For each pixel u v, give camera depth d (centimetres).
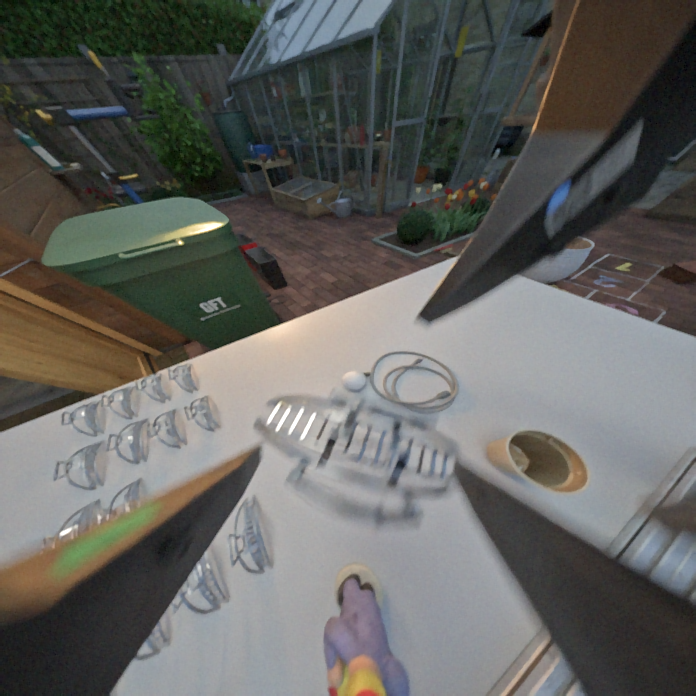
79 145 305.9
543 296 58.6
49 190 130.2
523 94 101.7
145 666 22.9
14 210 83.7
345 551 27.7
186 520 5.0
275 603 25.2
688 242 190.7
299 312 162.4
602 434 34.8
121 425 41.7
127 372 105.1
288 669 22.1
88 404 41.9
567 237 6.3
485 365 45.1
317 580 26.2
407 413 7.0
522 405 38.9
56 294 90.5
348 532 28.9
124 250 50.6
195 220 56.7
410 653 22.3
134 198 117.6
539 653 21.1
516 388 41.2
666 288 152.1
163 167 363.9
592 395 39.2
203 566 26.6
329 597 25.2
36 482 35.8
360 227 266.7
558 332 49.8
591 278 165.8
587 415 37.0
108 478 35.5
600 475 31.2
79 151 309.8
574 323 51.3
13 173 106.0
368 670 15.4
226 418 41.2
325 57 360.0
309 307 165.5
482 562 26.3
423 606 24.3
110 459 37.5
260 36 309.3
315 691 21.2
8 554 29.9
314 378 45.9
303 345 52.6
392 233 238.2
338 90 215.0
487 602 24.2
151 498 5.0
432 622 23.5
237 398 43.9
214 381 47.2
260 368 48.7
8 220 76.2
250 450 7.9
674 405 37.1
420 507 30.2
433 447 9.7
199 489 5.4
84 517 32.1
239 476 6.9
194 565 5.4
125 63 276.1
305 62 353.1
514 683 20.2
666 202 216.5
